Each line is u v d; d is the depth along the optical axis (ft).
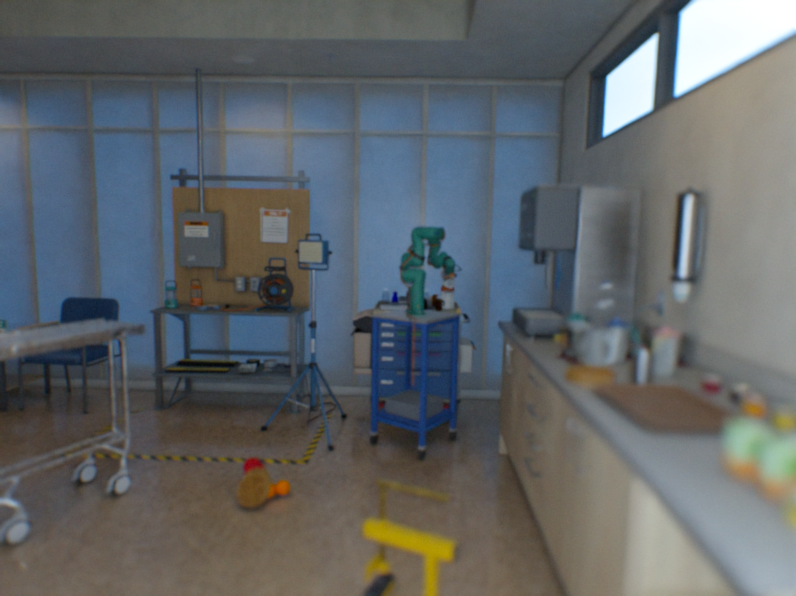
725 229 6.660
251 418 13.361
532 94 14.389
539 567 7.478
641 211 9.186
